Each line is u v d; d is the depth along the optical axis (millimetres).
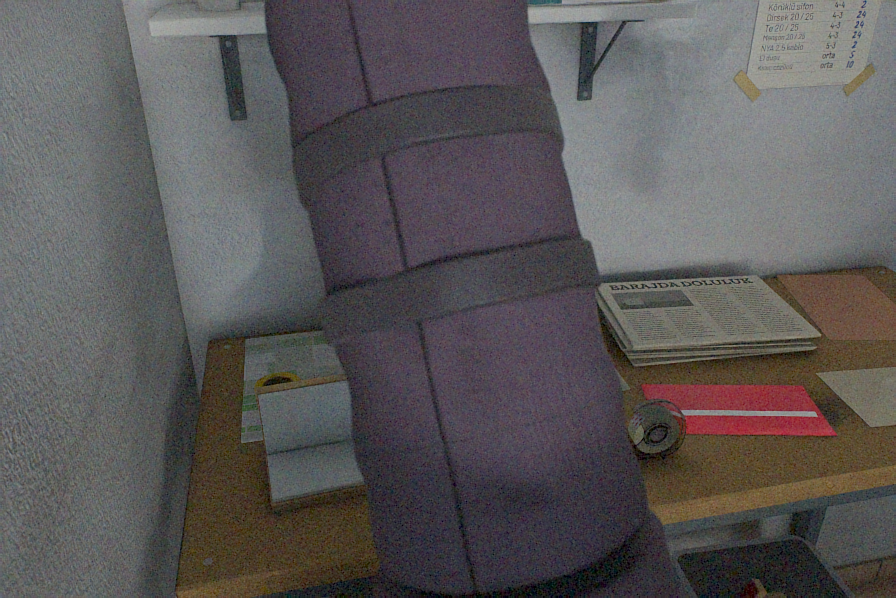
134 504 722
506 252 217
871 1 1137
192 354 1158
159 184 1030
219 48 969
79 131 670
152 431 832
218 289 1119
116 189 785
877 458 882
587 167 1160
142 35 943
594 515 214
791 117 1199
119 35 882
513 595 215
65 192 610
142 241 887
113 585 626
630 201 1204
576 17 882
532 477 214
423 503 218
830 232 1321
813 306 1220
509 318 217
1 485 431
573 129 1127
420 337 219
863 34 1159
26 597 449
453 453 215
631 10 892
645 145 1165
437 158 219
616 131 1144
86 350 621
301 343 1123
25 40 552
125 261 791
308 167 238
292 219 1095
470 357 216
